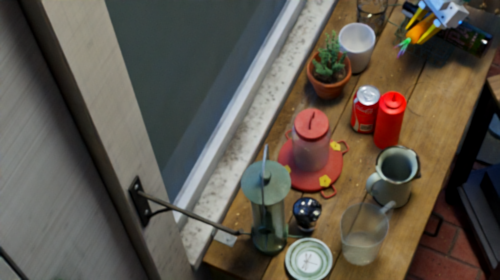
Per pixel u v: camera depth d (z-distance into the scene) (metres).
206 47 1.586
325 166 1.800
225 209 1.778
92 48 0.960
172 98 1.517
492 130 2.742
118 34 1.218
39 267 1.101
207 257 1.741
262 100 1.879
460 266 2.584
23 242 1.033
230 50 1.727
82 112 1.015
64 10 0.871
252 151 1.821
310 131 1.672
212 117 1.780
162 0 1.318
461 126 1.884
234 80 1.829
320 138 1.679
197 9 1.471
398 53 1.973
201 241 1.725
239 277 1.728
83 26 0.921
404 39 1.943
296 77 1.940
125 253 1.389
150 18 1.301
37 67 0.911
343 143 1.864
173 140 1.605
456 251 2.607
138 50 1.303
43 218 1.060
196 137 1.729
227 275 1.802
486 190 2.495
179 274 1.649
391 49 1.978
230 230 1.227
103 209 1.232
